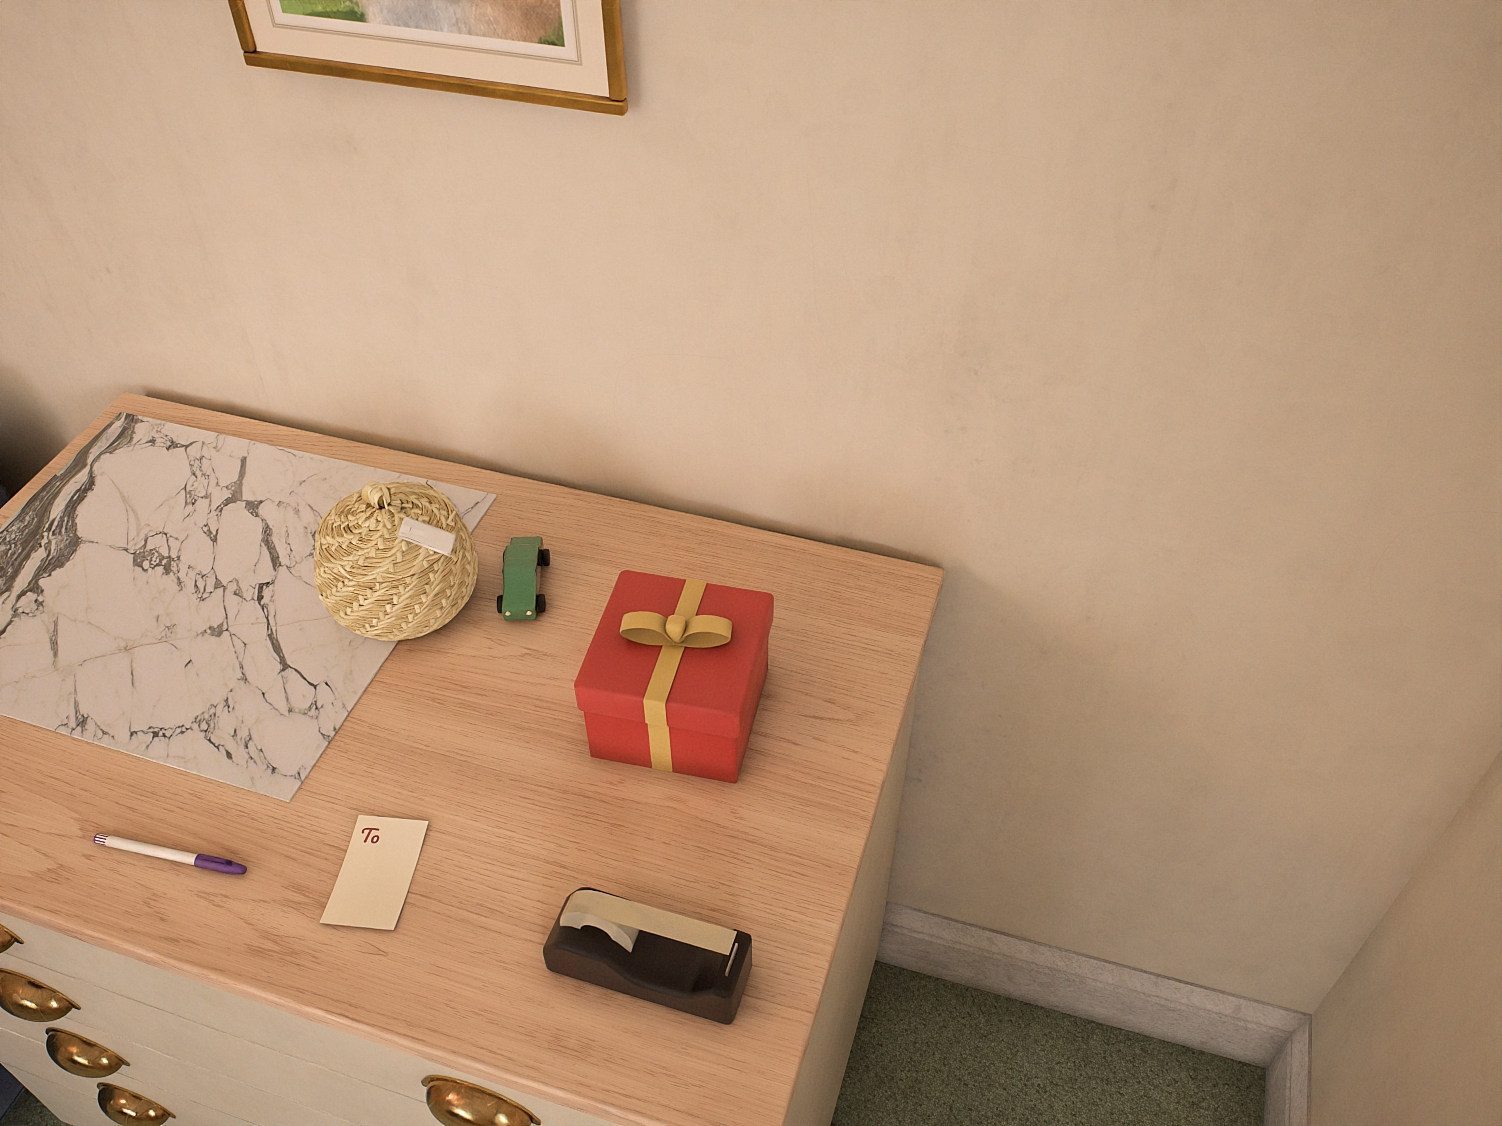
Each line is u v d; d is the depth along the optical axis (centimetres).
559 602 121.7
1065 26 87.9
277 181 119.7
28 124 124.3
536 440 133.6
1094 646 129.4
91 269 136.3
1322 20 82.4
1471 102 83.0
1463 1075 113.2
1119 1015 175.3
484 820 104.2
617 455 131.4
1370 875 141.0
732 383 119.9
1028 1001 180.2
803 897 99.2
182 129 118.8
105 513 130.4
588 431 130.3
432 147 111.6
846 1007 140.1
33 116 123.4
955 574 128.3
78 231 132.8
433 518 114.6
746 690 101.4
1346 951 152.2
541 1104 93.9
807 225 105.5
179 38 111.5
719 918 97.9
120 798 105.6
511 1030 91.4
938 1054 175.2
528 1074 89.1
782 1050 90.4
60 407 155.7
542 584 123.4
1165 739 135.8
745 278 111.1
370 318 128.6
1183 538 116.2
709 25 95.9
